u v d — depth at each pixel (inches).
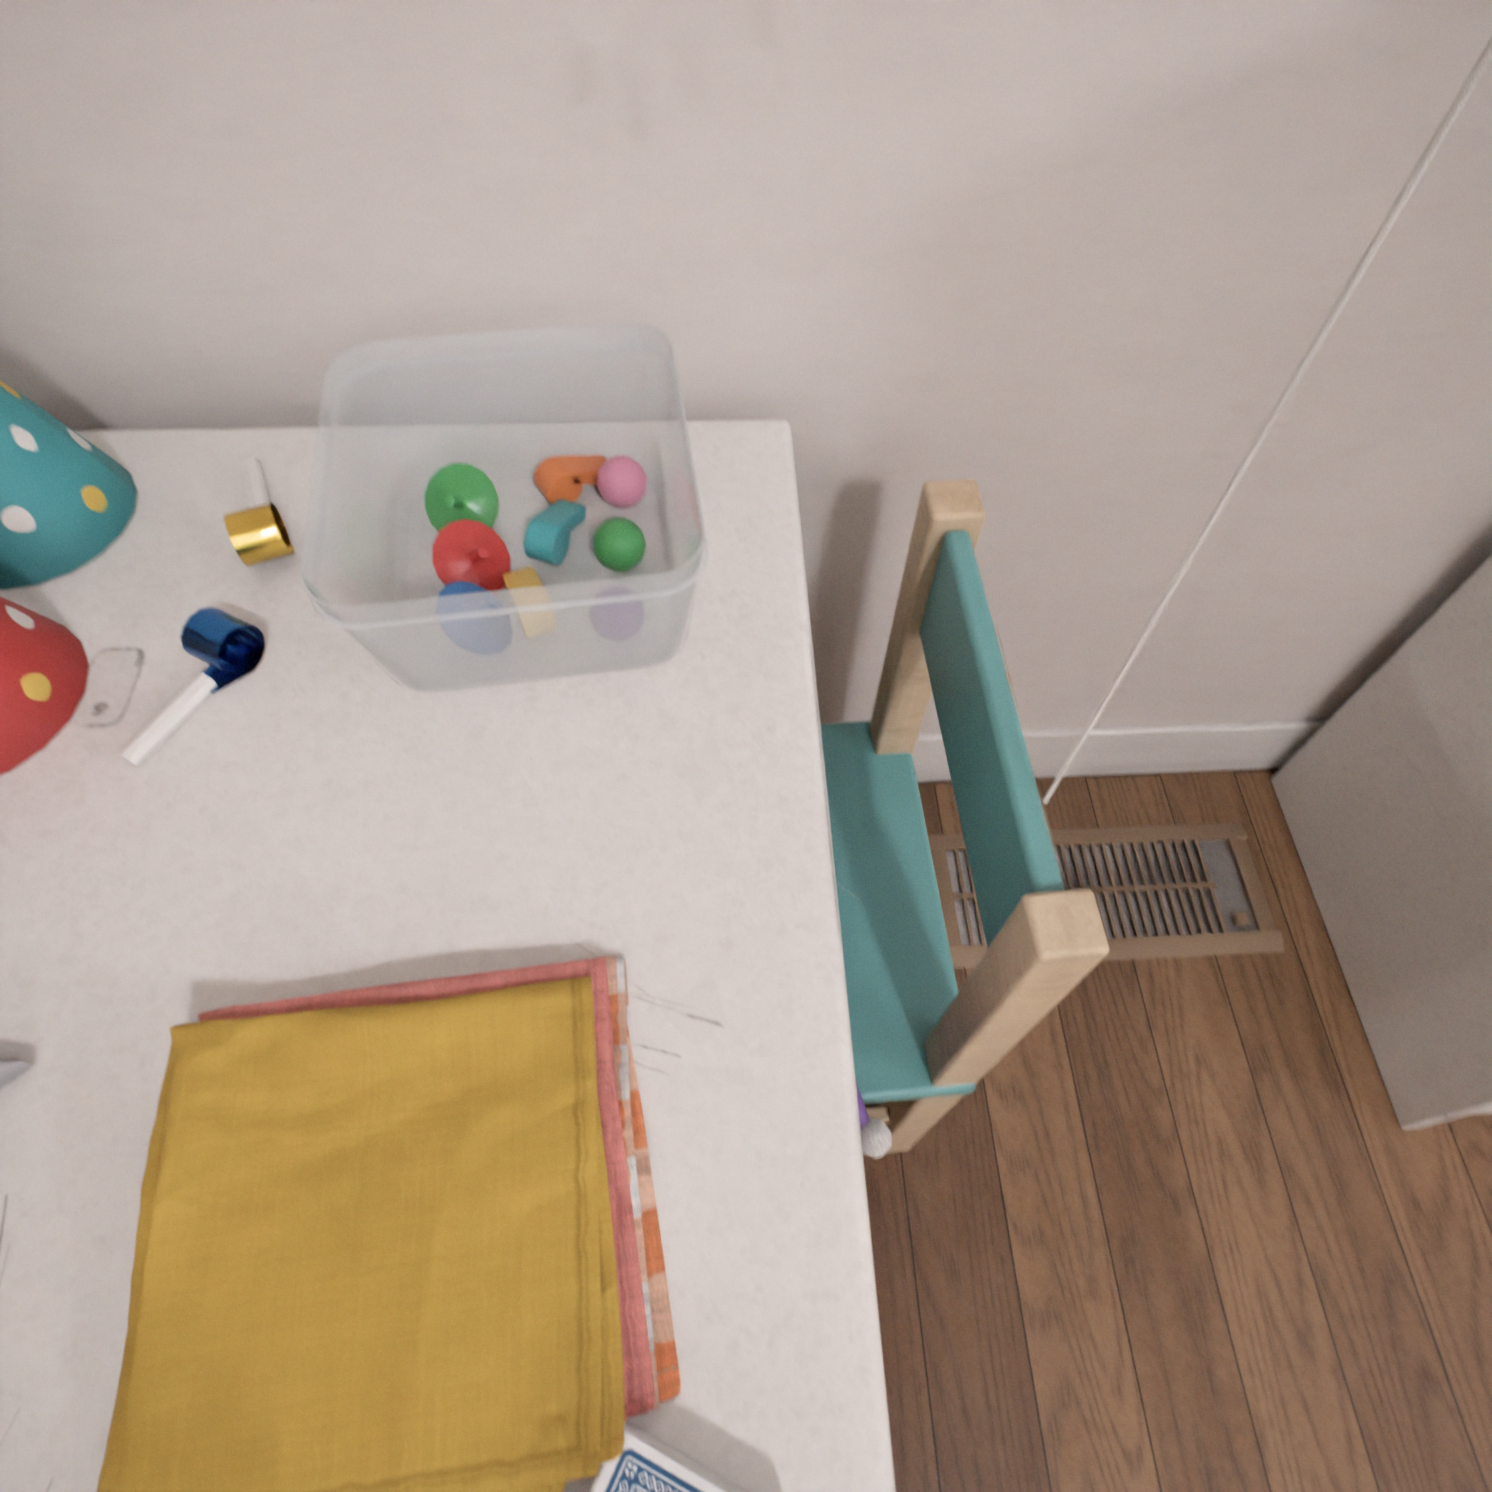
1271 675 34.56
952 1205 31.19
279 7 15.56
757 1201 13.26
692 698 17.59
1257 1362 29.18
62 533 18.30
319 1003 13.99
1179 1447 28.02
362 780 16.50
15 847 15.67
